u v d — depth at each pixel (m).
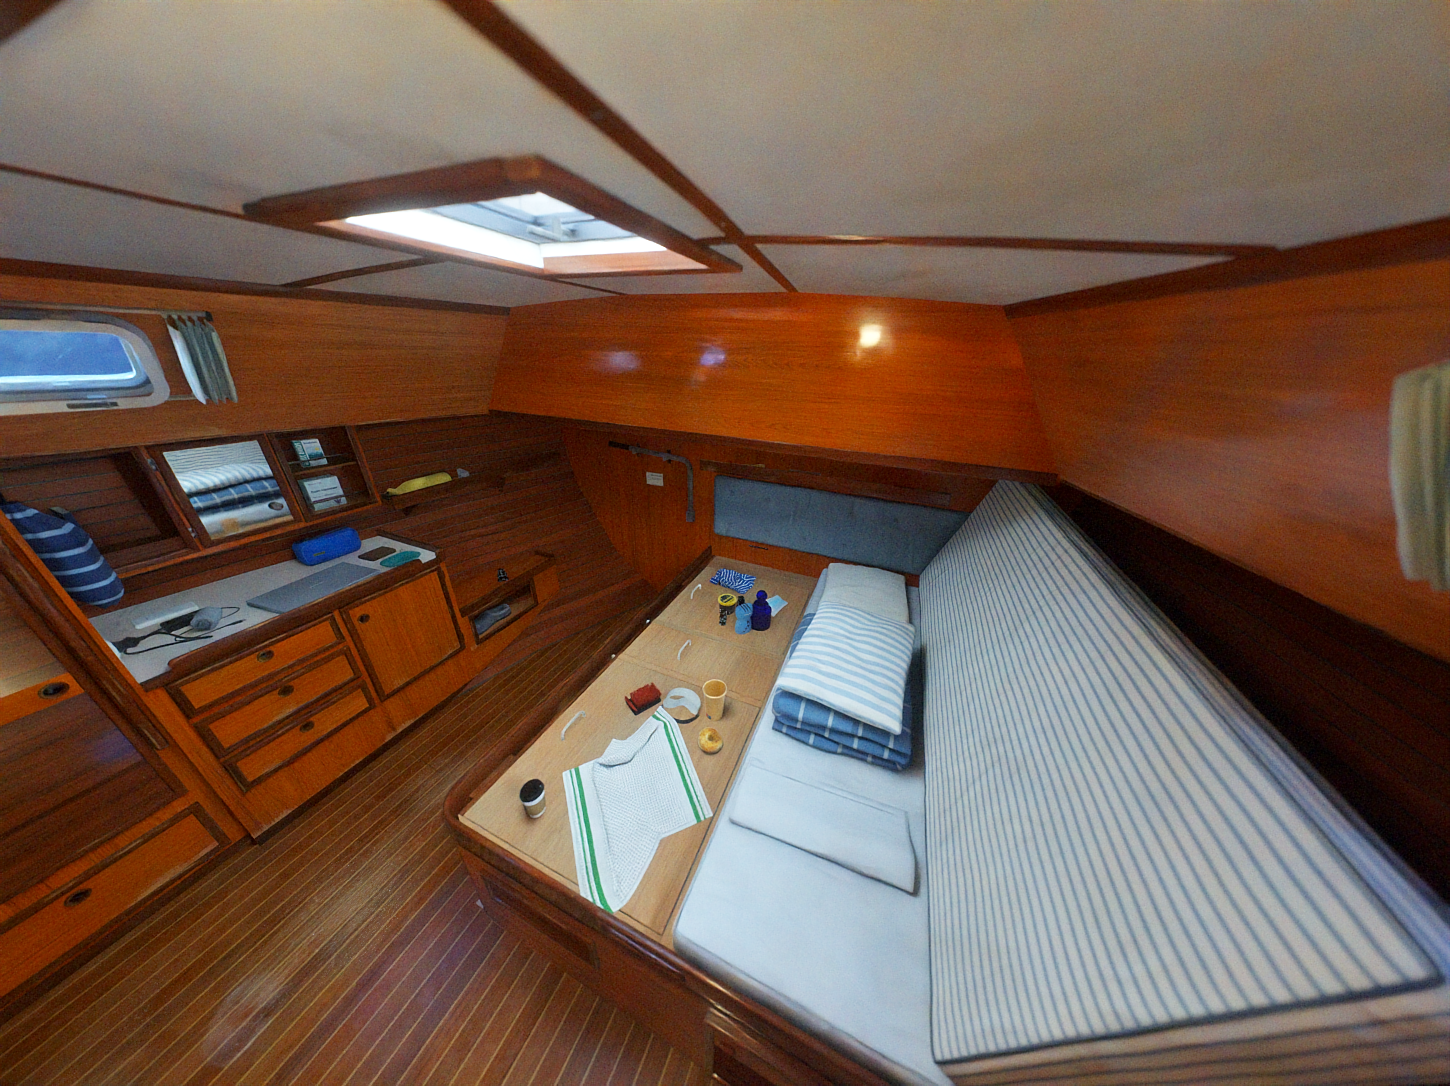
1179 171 0.338
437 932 1.302
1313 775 0.514
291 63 0.293
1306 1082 0.411
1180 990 0.463
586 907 0.954
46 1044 1.075
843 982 0.817
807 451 1.408
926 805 1.068
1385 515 0.489
